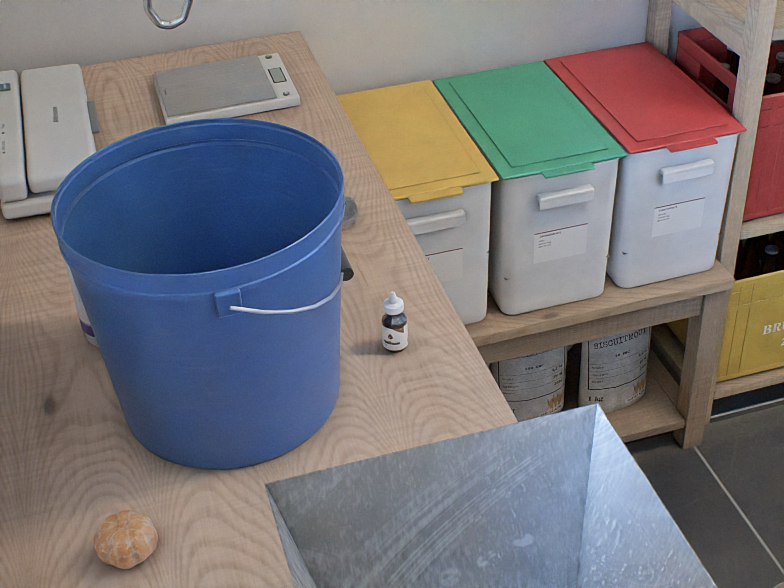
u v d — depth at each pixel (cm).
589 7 228.5
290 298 113.0
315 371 122.4
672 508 233.5
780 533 227.1
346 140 179.2
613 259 217.8
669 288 218.5
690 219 212.6
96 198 125.4
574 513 87.4
